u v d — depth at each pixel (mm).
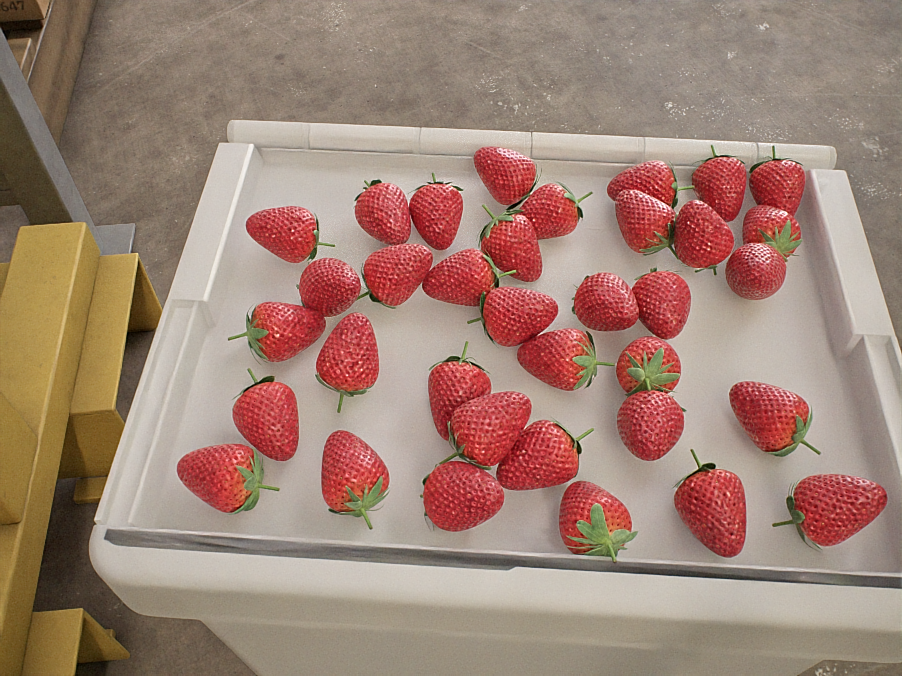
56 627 686
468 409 461
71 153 1226
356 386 499
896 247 1119
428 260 540
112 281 901
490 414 456
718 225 546
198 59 1355
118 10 1436
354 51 1367
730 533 442
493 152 591
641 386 496
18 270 846
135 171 1203
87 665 805
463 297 542
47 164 945
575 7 1439
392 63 1348
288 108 1284
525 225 556
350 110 1281
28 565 691
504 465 469
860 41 1385
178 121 1267
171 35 1393
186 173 1201
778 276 533
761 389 488
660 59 1355
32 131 911
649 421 465
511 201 600
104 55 1362
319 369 501
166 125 1261
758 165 612
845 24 1413
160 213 1155
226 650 813
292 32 1397
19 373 773
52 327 804
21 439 697
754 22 1415
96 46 1377
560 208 571
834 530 440
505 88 1311
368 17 1422
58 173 975
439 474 452
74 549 873
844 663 806
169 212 1156
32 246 865
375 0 1451
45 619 690
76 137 1246
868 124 1264
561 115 1274
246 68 1341
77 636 682
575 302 537
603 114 1275
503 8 1437
